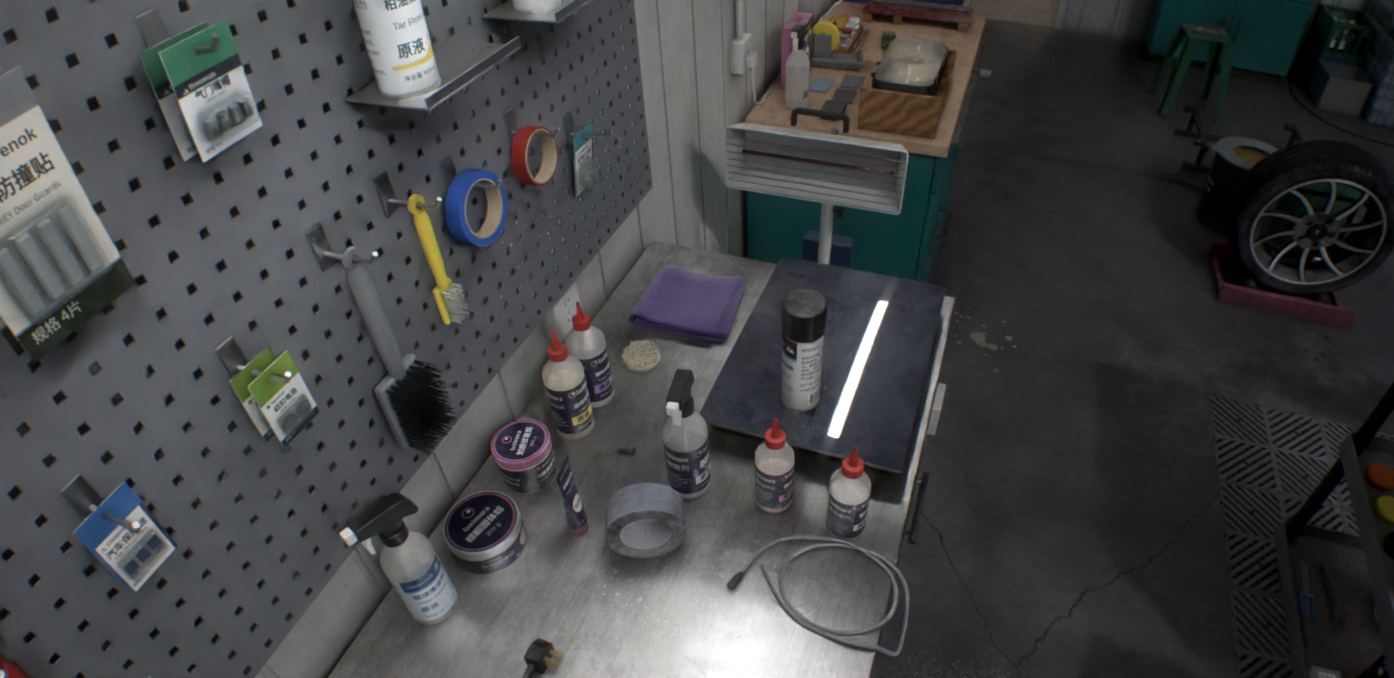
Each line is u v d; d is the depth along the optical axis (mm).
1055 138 3979
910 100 2047
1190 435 2426
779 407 1293
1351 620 1781
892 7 2817
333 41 768
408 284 970
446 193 1002
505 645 1036
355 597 1062
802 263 1606
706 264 1689
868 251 2393
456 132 994
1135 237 3278
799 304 1154
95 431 607
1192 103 4307
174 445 688
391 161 893
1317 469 2294
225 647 788
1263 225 3335
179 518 707
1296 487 2246
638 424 1337
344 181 830
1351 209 2572
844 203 1736
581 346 1352
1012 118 4163
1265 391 2559
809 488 1222
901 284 1540
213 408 725
